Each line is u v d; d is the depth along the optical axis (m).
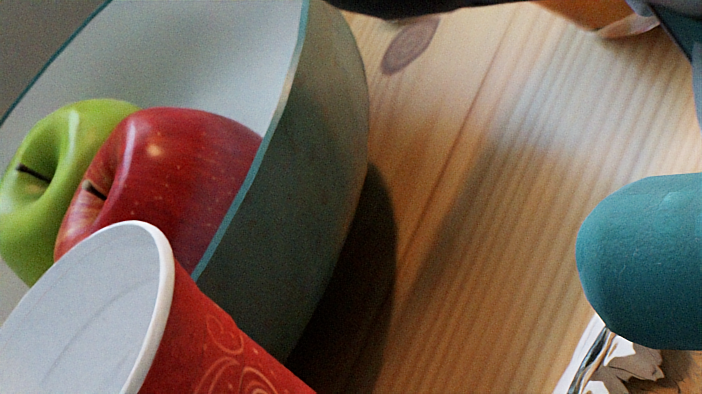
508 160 0.453
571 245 0.409
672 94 0.409
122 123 0.487
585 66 0.447
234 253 0.413
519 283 0.418
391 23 0.559
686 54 0.098
